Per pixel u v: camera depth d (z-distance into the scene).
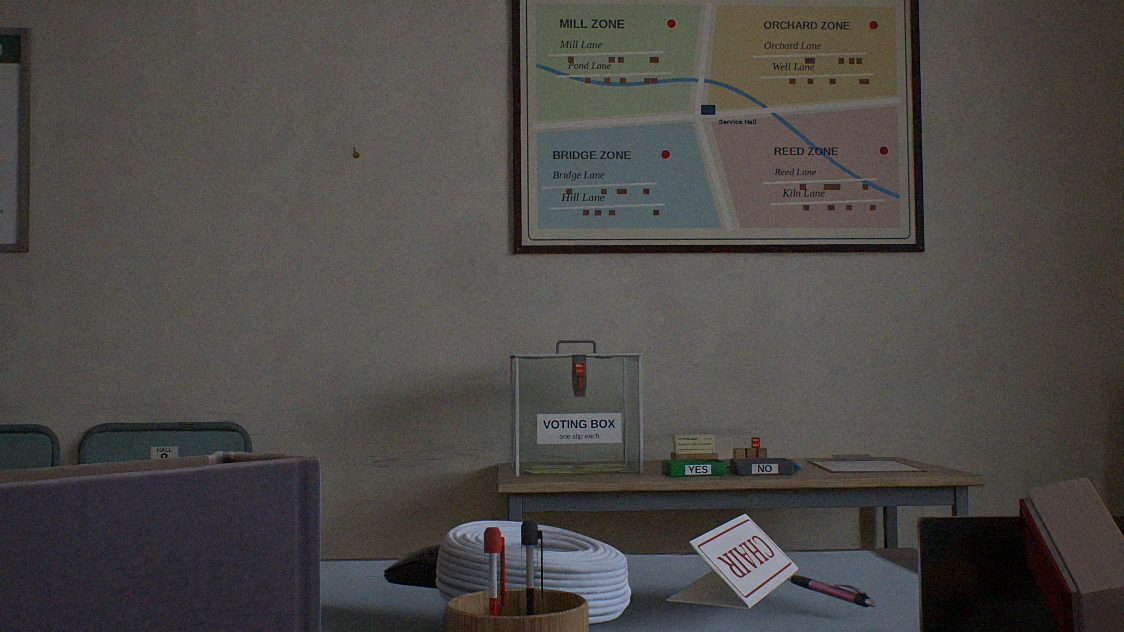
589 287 3.158
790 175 3.196
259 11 3.138
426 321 3.128
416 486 3.108
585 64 3.176
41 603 0.217
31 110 3.091
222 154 3.116
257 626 0.258
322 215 3.124
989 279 3.224
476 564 0.952
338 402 3.105
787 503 2.605
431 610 1.136
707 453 2.957
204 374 3.088
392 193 3.138
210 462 0.282
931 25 3.246
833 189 3.201
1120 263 3.248
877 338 3.199
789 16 3.215
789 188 3.194
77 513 0.224
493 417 3.128
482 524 1.071
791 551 1.485
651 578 1.298
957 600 0.493
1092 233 3.248
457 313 3.134
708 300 3.176
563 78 3.171
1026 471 3.207
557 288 3.153
